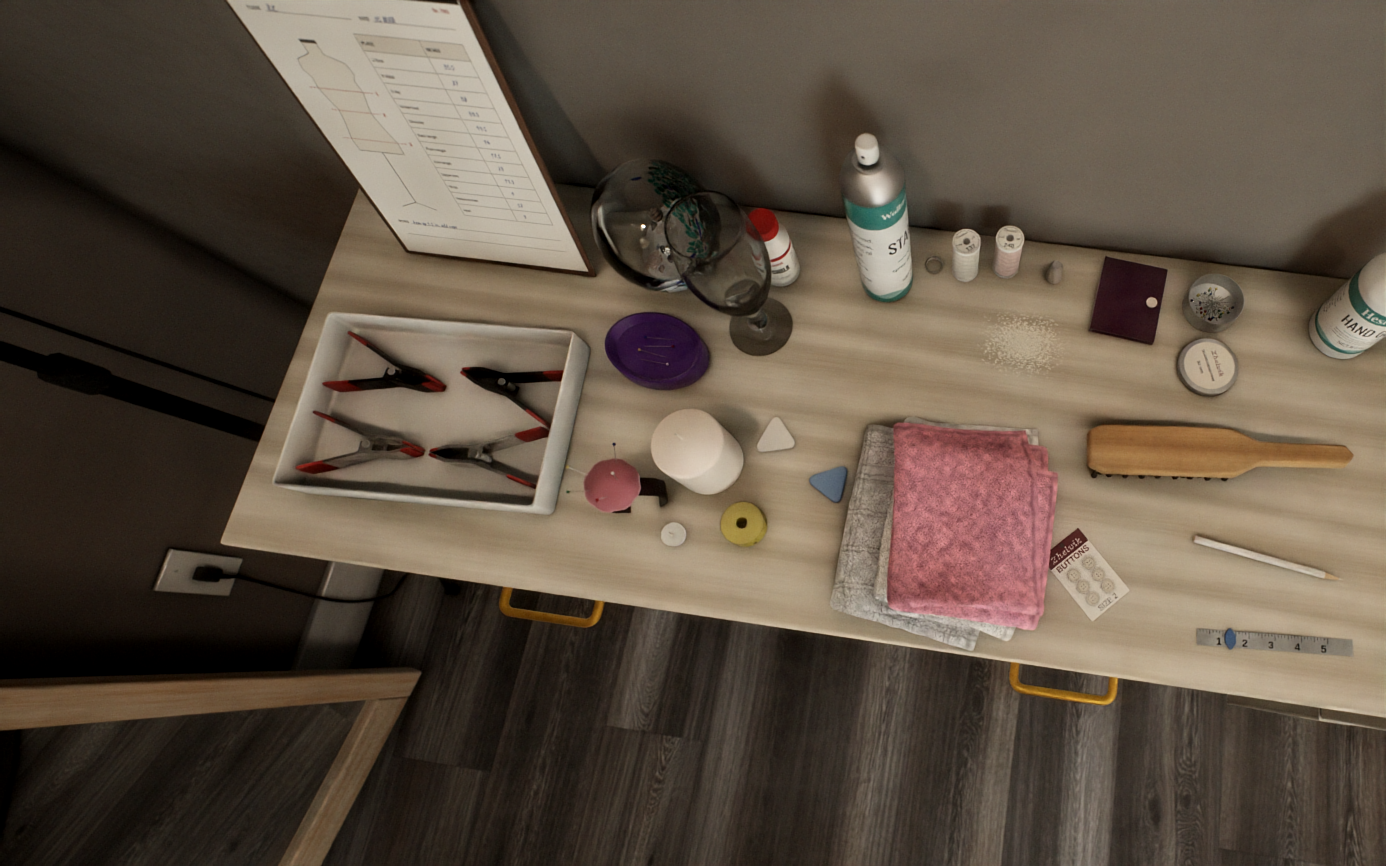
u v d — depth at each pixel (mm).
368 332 722
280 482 657
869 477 658
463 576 662
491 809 1393
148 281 1032
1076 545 663
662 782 1402
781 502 677
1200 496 674
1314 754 1402
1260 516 668
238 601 1225
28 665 955
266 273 1145
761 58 561
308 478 684
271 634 1293
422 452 686
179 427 1098
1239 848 1362
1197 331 716
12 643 936
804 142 650
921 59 539
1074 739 1414
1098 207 679
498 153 625
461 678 1455
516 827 1385
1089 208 683
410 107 599
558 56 590
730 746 1417
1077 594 652
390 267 743
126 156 850
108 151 844
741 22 530
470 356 714
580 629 1477
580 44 574
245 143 785
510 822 1387
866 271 674
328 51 567
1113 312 713
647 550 667
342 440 693
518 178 644
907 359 711
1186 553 660
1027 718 1425
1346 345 677
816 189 716
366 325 713
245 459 1205
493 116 595
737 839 1375
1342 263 709
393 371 688
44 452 942
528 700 1443
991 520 624
